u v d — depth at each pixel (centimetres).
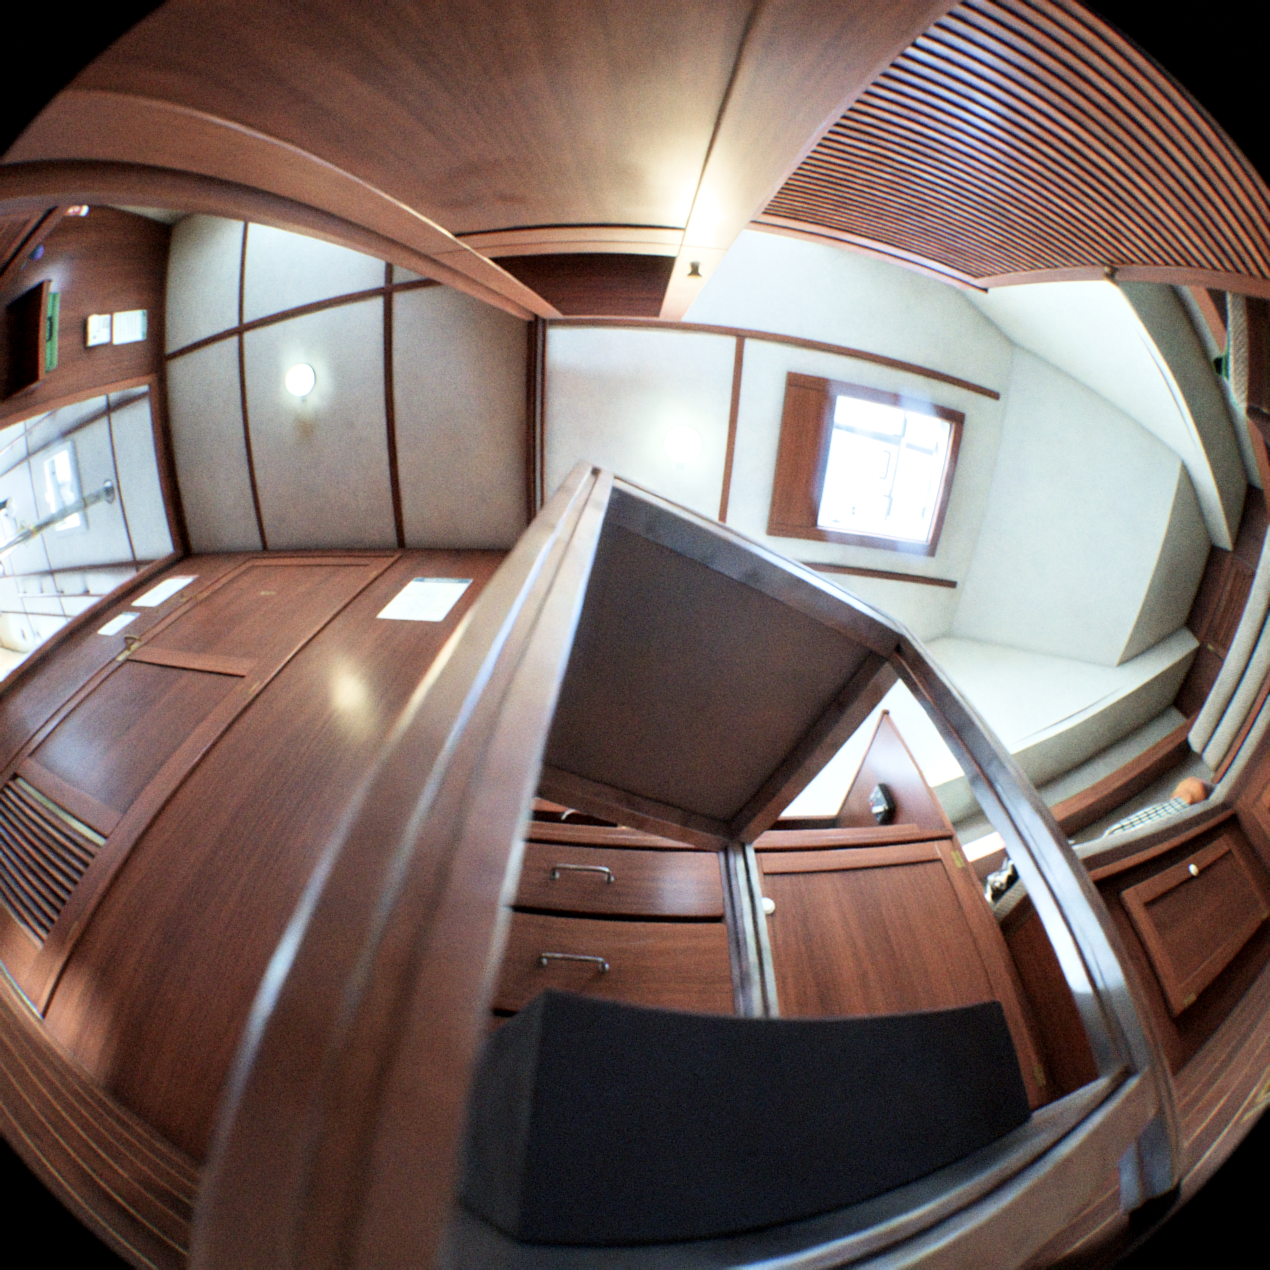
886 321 133.3
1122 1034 11.6
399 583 154.6
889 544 173.7
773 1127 12.1
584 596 55.5
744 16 8.2
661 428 160.1
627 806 68.4
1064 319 93.1
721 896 80.7
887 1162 10.7
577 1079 12.2
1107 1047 11.9
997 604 174.7
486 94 16.3
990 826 153.9
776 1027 16.3
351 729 91.4
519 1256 5.1
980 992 57.4
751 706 62.5
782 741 65.5
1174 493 99.6
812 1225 7.2
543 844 89.6
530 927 73.7
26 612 207.1
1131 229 19.3
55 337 59.7
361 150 20.1
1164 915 41.9
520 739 13.8
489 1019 58.4
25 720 68.9
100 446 149.9
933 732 166.4
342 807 73.8
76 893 40.0
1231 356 18.6
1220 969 24.0
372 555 174.8
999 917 72.4
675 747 66.4
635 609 56.1
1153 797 113.3
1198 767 103.4
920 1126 12.4
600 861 86.9
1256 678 53.6
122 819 57.5
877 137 30.4
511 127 21.4
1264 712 48.6
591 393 154.6
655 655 59.1
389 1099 5.1
